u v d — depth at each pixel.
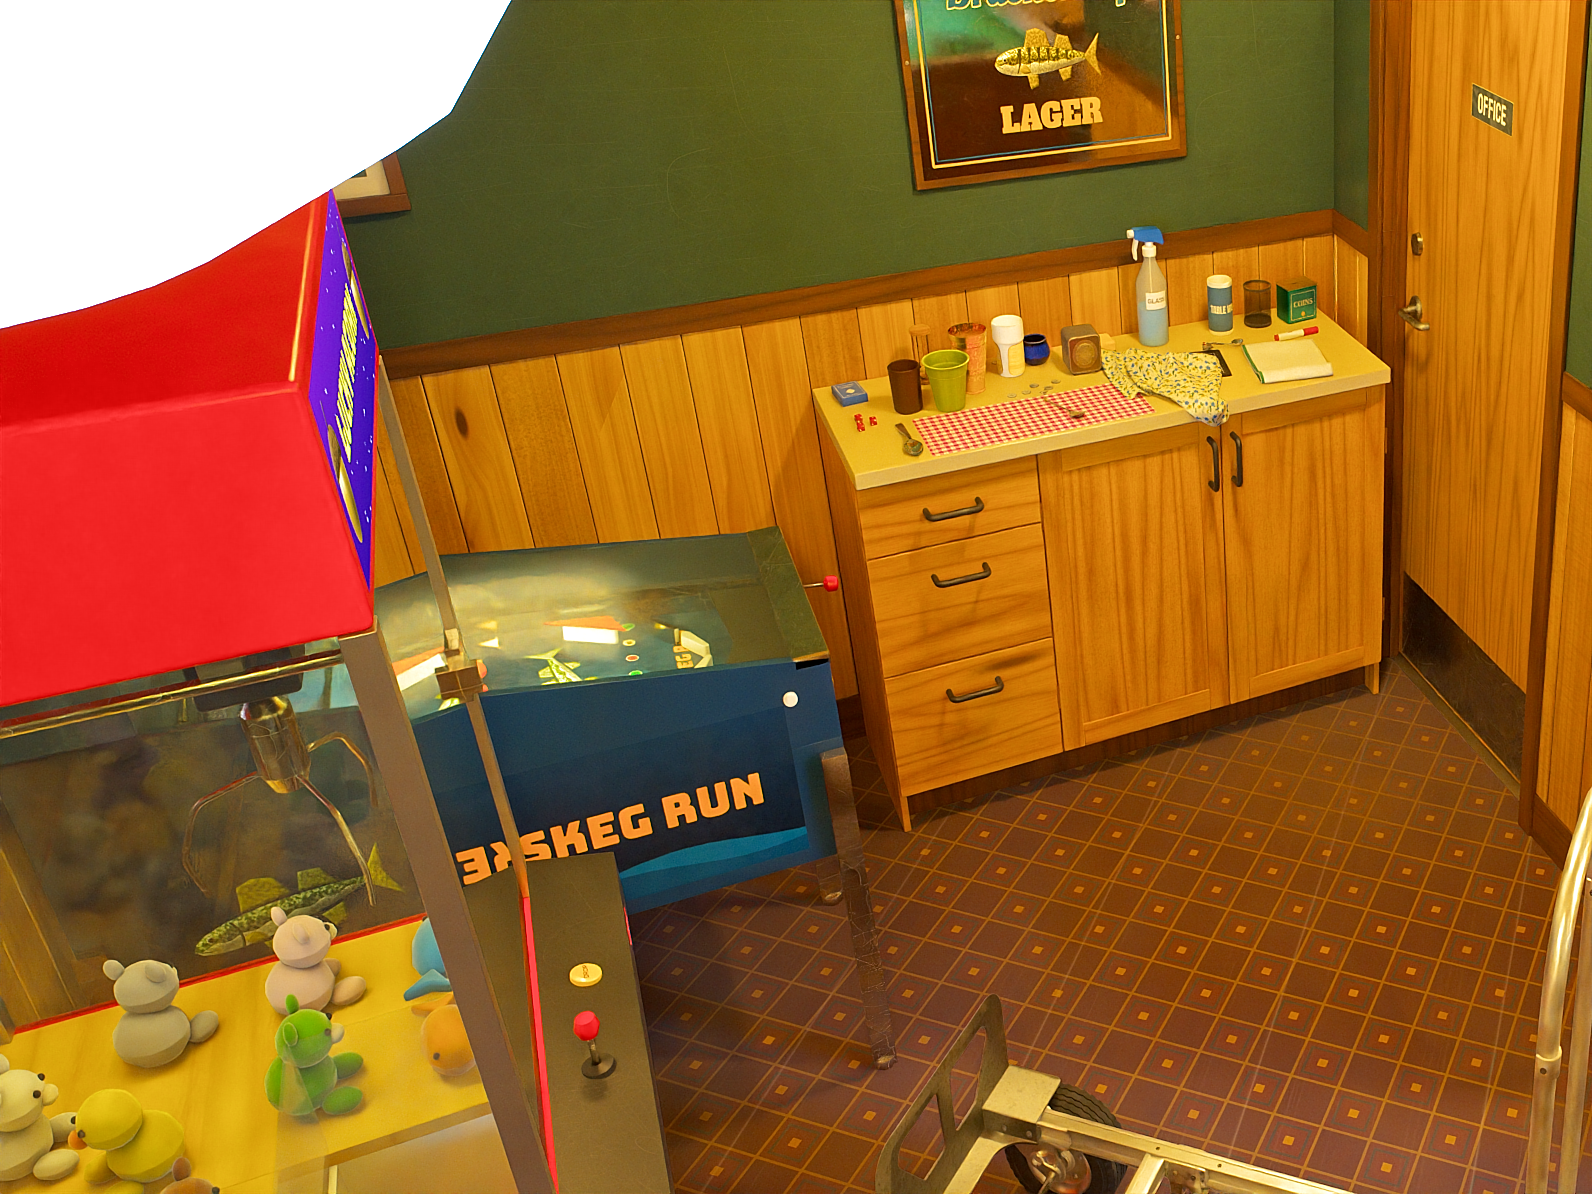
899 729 4.143
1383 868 4.233
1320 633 4.680
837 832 3.320
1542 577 4.006
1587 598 3.867
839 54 3.868
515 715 2.935
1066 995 3.824
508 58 3.548
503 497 3.917
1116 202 4.353
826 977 3.851
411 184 3.558
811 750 3.248
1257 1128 3.512
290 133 0.334
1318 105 4.520
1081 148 4.226
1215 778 4.529
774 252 3.984
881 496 3.860
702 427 4.075
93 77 0.289
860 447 3.893
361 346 2.072
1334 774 4.560
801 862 3.342
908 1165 3.405
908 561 3.963
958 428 3.990
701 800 3.178
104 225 0.316
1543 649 4.087
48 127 0.291
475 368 3.771
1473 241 4.146
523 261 3.726
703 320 3.962
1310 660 4.702
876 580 3.943
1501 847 4.316
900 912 4.043
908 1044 3.683
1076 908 4.073
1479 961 3.957
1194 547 4.351
